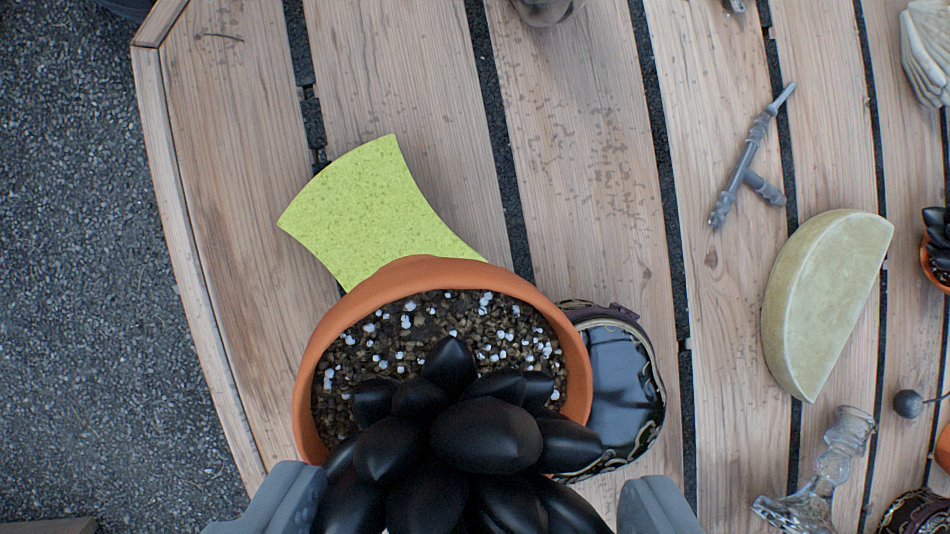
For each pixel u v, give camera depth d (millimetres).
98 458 1035
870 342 334
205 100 241
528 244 280
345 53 249
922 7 275
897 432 359
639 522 94
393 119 258
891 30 298
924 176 322
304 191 230
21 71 871
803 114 295
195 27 234
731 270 303
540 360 136
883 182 315
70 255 958
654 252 292
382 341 122
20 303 948
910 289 335
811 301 284
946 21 259
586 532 101
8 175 905
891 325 337
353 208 235
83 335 989
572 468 104
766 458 334
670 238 293
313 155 257
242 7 236
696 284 300
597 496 314
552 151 274
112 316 997
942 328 351
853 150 306
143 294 997
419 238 242
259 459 277
